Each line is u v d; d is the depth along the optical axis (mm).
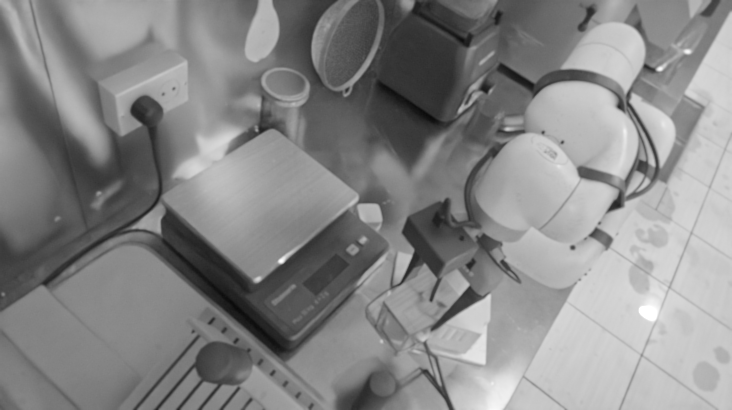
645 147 677
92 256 883
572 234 566
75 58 683
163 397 599
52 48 649
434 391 876
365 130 1208
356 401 614
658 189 2706
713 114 3251
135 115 762
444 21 1173
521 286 1044
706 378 2082
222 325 621
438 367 881
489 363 929
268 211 891
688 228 2581
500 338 963
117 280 775
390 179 1135
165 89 798
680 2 1217
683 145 2999
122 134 781
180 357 611
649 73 1653
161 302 770
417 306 733
